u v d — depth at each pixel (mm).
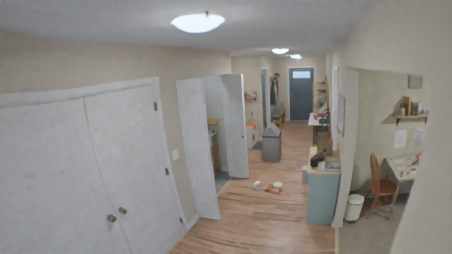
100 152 1300
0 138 793
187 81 2378
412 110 2525
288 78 7945
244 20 1312
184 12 988
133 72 1726
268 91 7046
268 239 2237
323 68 7572
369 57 1103
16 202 838
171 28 1338
